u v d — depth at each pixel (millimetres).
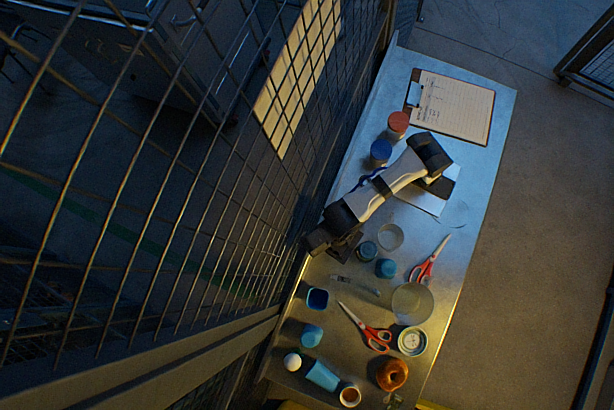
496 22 2247
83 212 2237
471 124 1198
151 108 2329
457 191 1166
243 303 2048
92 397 255
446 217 1154
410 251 1145
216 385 1439
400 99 1239
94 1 1208
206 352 491
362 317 1120
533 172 2045
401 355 1089
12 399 172
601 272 1899
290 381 1101
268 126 527
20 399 178
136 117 2327
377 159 1108
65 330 221
